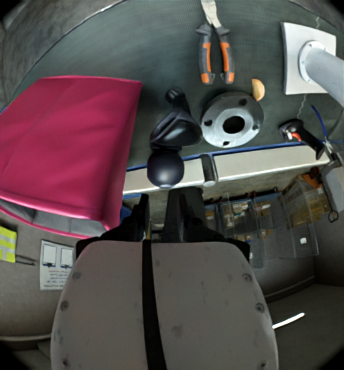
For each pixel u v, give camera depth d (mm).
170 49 177
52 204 82
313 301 1050
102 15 90
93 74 198
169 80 237
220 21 118
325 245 1747
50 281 1022
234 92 214
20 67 104
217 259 63
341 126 252
